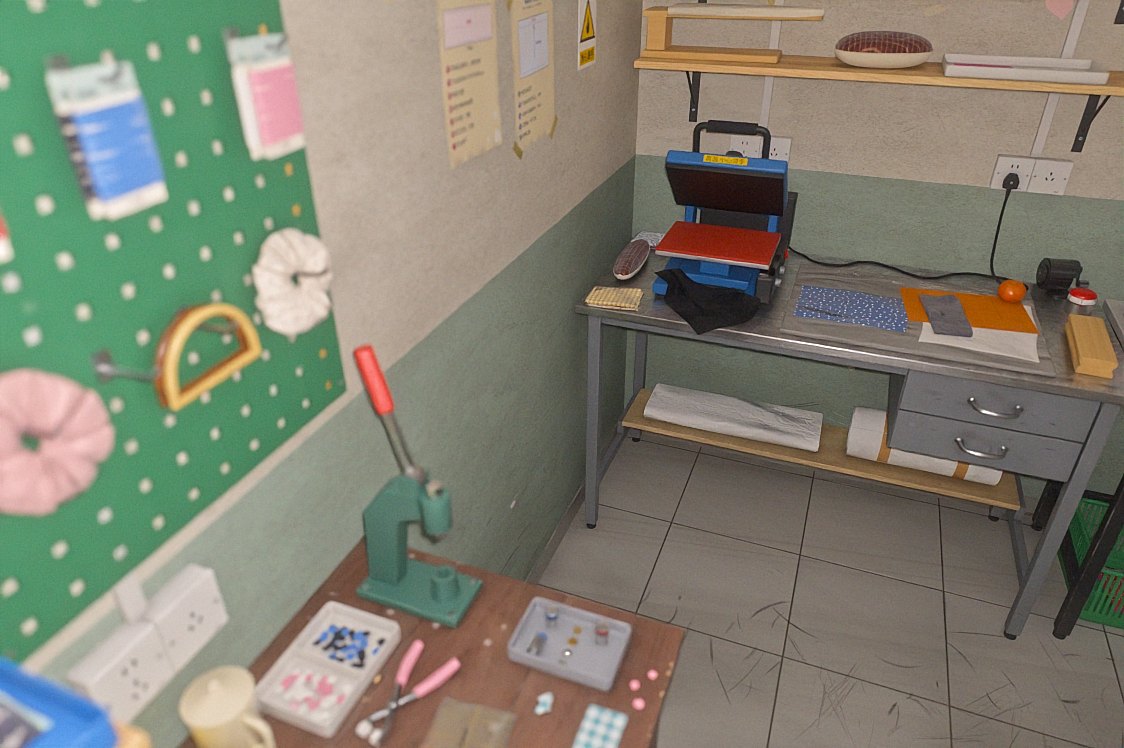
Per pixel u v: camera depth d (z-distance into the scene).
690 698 1.913
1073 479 1.786
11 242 0.617
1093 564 1.922
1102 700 1.901
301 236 0.916
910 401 1.846
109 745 0.551
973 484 2.252
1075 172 1.979
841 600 2.185
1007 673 1.970
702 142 2.295
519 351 1.781
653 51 2.053
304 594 1.149
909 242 2.213
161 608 0.853
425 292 1.321
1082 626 2.101
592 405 2.205
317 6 0.943
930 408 1.836
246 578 1.017
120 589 0.807
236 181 0.829
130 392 0.751
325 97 0.987
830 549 2.361
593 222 2.120
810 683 1.948
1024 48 1.894
